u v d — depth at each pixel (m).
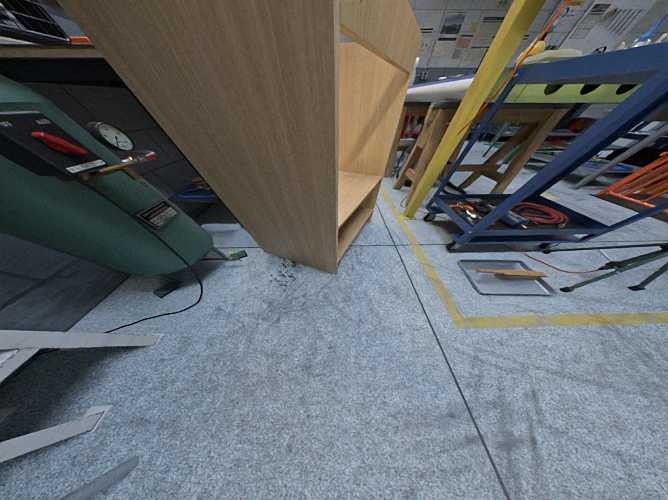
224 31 0.197
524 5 0.428
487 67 0.528
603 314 0.638
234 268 0.816
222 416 0.433
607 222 1.122
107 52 0.271
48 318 0.555
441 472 0.367
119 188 0.390
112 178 0.378
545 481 0.358
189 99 0.289
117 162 0.399
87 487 0.304
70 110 0.615
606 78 0.415
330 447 0.394
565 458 0.381
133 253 0.468
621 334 0.584
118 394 0.466
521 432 0.411
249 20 0.182
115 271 0.728
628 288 0.725
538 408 0.443
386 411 0.440
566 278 0.768
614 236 1.006
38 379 0.491
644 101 0.320
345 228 0.849
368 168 0.790
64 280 0.590
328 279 0.765
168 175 0.975
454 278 0.769
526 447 0.394
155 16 0.209
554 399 0.457
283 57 0.198
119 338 0.471
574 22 2.318
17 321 0.501
